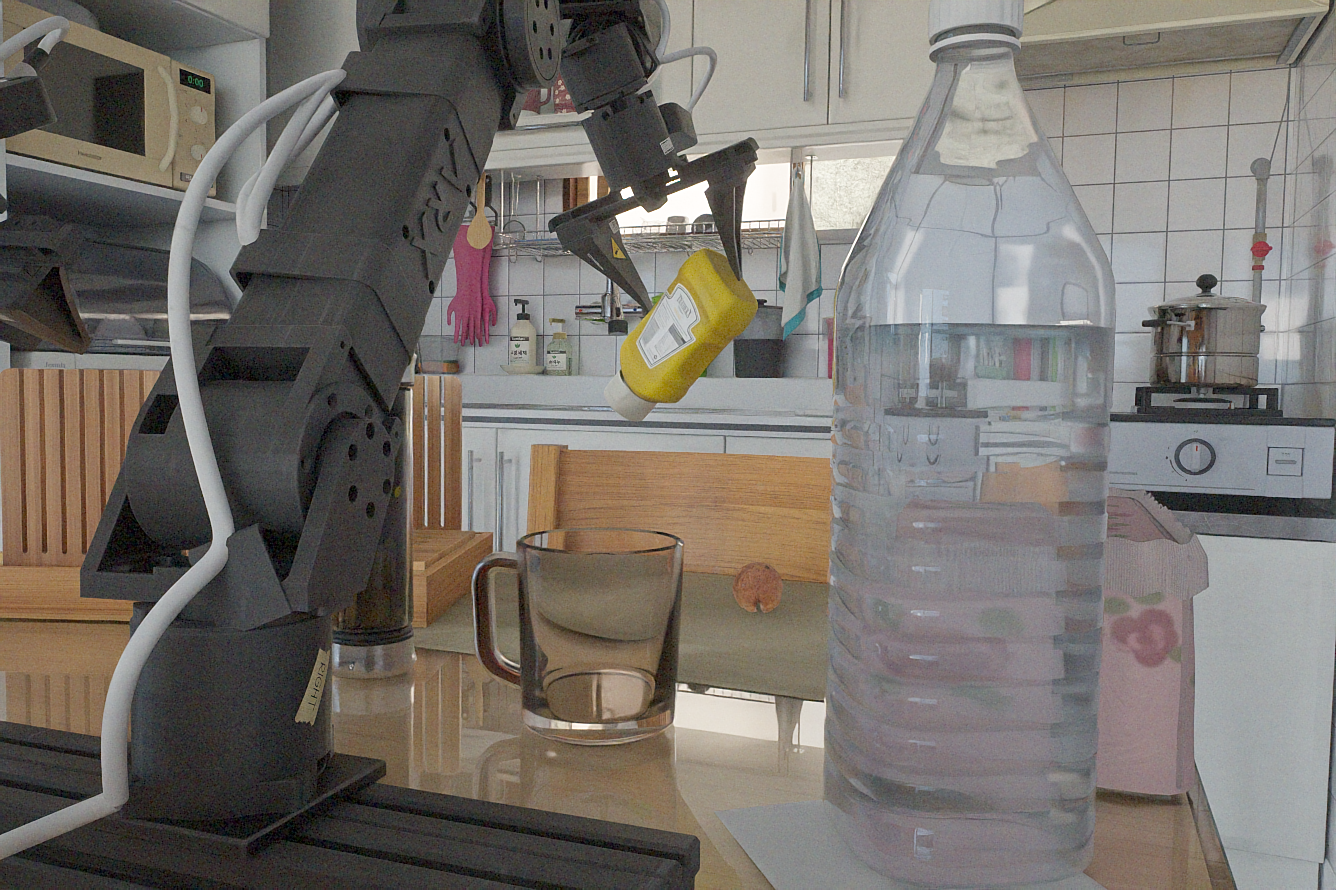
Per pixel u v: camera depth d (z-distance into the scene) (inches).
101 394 28.39
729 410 86.40
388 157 16.15
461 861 11.78
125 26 84.94
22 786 13.98
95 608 27.87
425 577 27.50
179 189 82.47
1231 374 69.14
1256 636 63.23
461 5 18.67
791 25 82.76
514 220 103.65
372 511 13.76
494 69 19.12
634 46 30.09
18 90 22.34
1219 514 63.52
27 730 15.84
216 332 13.98
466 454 83.56
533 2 19.00
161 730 12.17
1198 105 83.88
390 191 15.62
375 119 16.84
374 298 14.66
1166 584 16.39
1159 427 65.03
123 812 12.18
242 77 88.36
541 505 41.05
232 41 88.31
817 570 38.18
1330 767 62.98
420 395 34.75
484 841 12.24
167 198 79.47
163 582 12.56
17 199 80.93
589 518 41.00
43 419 28.55
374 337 14.69
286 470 12.55
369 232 15.09
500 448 82.50
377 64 17.48
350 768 13.86
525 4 18.59
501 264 108.51
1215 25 72.33
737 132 84.92
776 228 97.81
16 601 27.93
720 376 99.92
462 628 27.63
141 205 82.88
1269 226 82.43
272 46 102.01
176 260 13.18
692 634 27.35
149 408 13.24
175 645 12.06
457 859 11.81
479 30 18.04
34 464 28.44
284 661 12.51
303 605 12.20
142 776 12.37
